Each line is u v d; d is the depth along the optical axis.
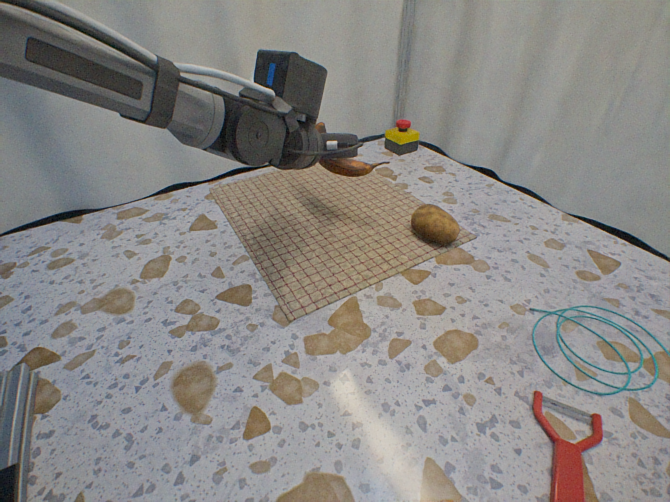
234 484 0.311
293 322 0.463
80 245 0.618
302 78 0.332
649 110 0.509
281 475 0.316
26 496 0.302
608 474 0.308
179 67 0.229
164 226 0.660
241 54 0.700
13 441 0.317
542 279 0.516
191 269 0.556
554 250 0.570
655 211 0.555
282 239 0.608
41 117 0.592
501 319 0.457
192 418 0.361
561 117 0.630
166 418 0.362
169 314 0.480
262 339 0.442
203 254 0.587
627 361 0.400
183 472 0.320
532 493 0.299
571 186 0.635
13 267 0.572
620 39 0.502
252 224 0.649
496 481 0.307
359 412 0.363
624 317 0.451
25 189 0.656
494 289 0.502
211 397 0.380
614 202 0.600
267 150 0.315
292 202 0.711
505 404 0.364
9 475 0.286
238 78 0.260
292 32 0.735
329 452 0.332
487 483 0.306
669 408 0.353
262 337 0.445
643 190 0.559
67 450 0.337
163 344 0.439
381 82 0.929
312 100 0.348
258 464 0.324
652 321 0.446
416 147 0.911
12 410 0.340
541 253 0.565
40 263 0.579
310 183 0.777
